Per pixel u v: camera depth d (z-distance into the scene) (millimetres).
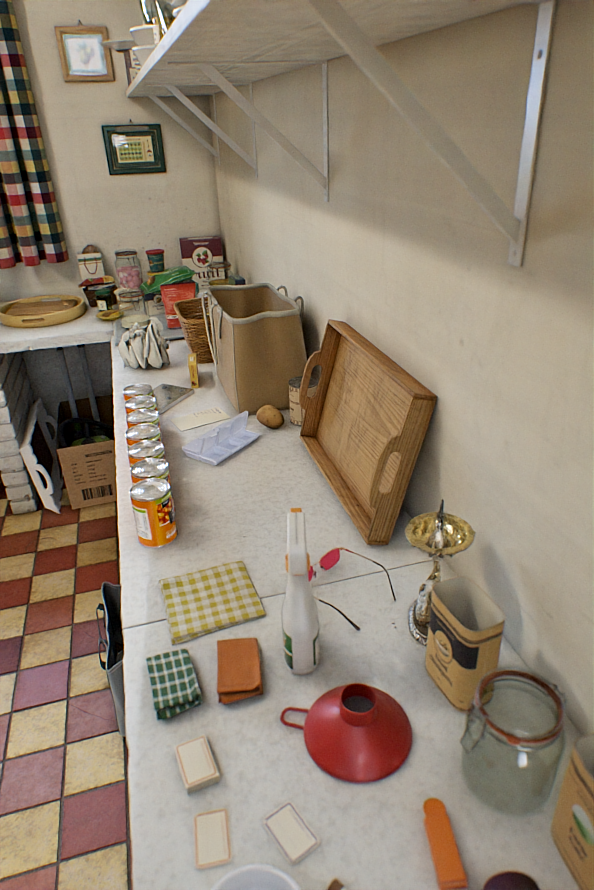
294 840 668
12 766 1596
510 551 868
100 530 2513
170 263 2915
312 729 773
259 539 1153
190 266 2842
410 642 917
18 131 2421
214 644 925
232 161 2362
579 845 605
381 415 1177
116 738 1660
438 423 1021
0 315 2442
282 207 1760
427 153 914
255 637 935
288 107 1550
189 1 694
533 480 787
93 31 2424
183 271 2466
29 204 2620
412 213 991
